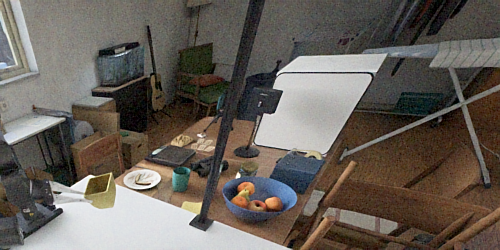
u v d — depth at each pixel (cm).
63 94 275.6
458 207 77.1
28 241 81.5
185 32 384.9
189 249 68.5
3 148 55.1
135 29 309.5
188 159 128.7
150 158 134.3
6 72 239.4
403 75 274.3
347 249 151.0
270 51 338.3
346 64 100.5
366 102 305.6
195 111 363.7
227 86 353.2
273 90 102.3
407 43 260.2
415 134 249.5
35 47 231.5
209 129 156.3
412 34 254.9
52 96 266.8
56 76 259.9
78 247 75.8
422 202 82.8
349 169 82.5
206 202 67.9
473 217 75.6
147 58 348.5
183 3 352.4
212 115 370.6
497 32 224.3
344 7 274.0
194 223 74.3
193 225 74.3
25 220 85.4
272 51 336.9
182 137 150.9
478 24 228.1
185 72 361.0
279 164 97.6
